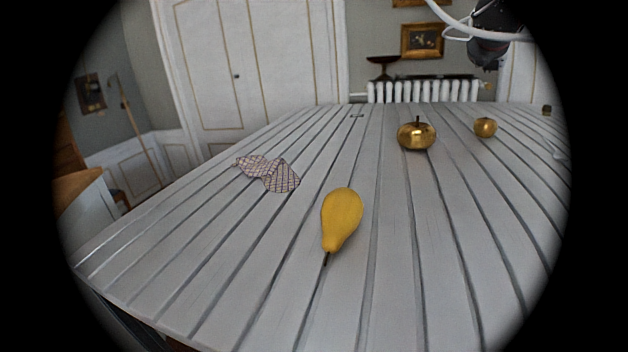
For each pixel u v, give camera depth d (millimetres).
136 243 364
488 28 364
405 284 253
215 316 239
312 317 242
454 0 1170
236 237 360
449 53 1316
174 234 380
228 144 2205
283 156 662
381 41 1412
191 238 370
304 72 1665
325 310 236
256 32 1637
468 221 332
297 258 308
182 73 1995
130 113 2144
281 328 222
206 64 1882
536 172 432
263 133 919
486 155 530
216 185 536
